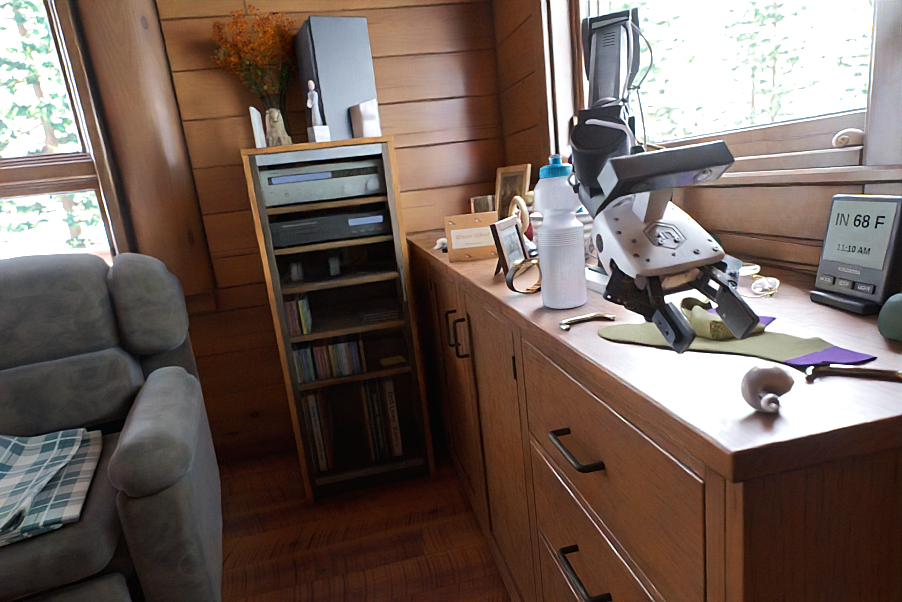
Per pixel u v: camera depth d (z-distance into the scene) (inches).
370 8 85.16
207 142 84.15
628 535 24.47
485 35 89.25
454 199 93.53
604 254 21.54
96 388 64.98
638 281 20.71
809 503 16.79
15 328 62.64
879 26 27.84
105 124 82.00
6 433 62.22
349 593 60.60
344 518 74.56
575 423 28.80
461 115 90.97
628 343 25.45
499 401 46.52
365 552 67.07
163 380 64.15
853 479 16.95
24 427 62.70
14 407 61.86
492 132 92.56
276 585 63.21
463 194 93.67
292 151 69.94
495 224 42.45
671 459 19.88
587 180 22.45
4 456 56.90
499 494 52.39
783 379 17.57
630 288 21.31
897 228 24.38
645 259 19.79
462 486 78.96
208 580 52.57
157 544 49.40
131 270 69.61
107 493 52.83
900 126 27.53
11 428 62.22
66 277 65.98
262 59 76.96
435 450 90.44
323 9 83.75
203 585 51.88
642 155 19.19
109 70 77.94
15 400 61.84
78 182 84.67
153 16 79.51
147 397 58.93
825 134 35.49
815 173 32.00
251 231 87.98
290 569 65.63
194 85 82.27
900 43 26.97
